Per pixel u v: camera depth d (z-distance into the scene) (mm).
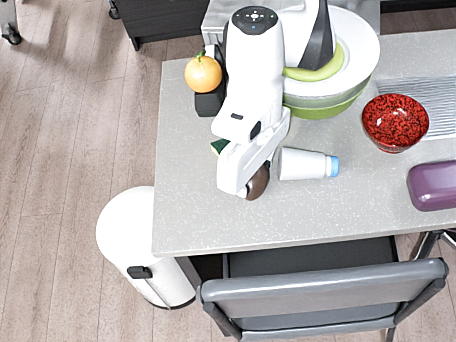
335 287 717
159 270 1347
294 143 977
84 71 2337
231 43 706
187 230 912
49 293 1723
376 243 1150
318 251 1165
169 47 2323
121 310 1647
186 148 1014
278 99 764
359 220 864
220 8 1322
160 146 1029
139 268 1289
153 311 1628
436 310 1466
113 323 1625
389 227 847
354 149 947
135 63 2302
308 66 794
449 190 804
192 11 2130
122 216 1363
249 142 751
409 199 869
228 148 765
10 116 2262
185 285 1506
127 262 1300
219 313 797
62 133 2138
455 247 1455
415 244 1598
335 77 868
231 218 910
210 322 1576
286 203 908
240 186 813
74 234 1843
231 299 743
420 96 1035
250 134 744
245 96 747
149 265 1299
